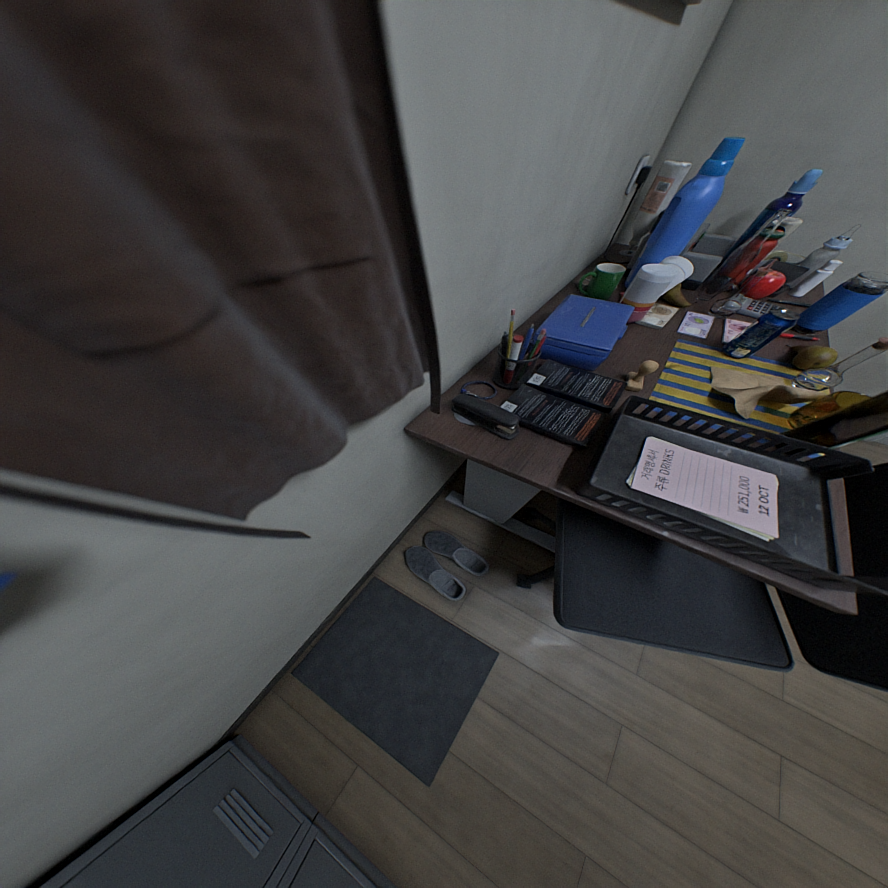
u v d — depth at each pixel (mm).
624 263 984
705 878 610
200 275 131
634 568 598
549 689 800
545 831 649
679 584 577
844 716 763
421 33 194
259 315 177
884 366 1085
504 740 739
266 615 516
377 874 609
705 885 605
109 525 213
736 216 932
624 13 358
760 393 509
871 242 852
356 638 872
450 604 932
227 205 126
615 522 668
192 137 106
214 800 578
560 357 624
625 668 828
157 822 506
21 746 260
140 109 97
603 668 828
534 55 282
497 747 731
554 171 441
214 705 558
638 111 572
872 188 774
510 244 460
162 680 375
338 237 164
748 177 854
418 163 247
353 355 243
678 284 781
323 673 821
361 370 262
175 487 190
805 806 669
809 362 589
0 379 105
